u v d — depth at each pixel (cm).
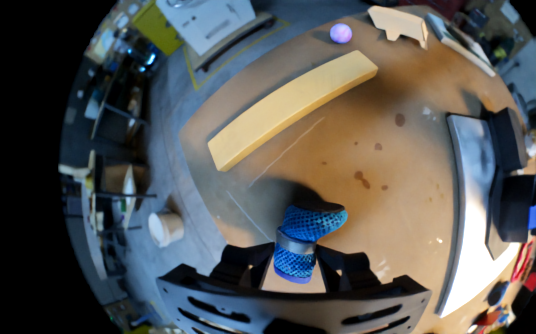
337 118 17.9
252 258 8.3
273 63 20.1
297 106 16.2
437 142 16.5
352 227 15.9
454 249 13.8
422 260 14.3
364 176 16.6
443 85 17.7
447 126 16.7
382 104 17.8
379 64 18.8
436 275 13.5
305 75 16.9
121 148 90.3
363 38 20.0
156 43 104.2
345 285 7.2
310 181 17.0
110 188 64.4
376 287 6.1
